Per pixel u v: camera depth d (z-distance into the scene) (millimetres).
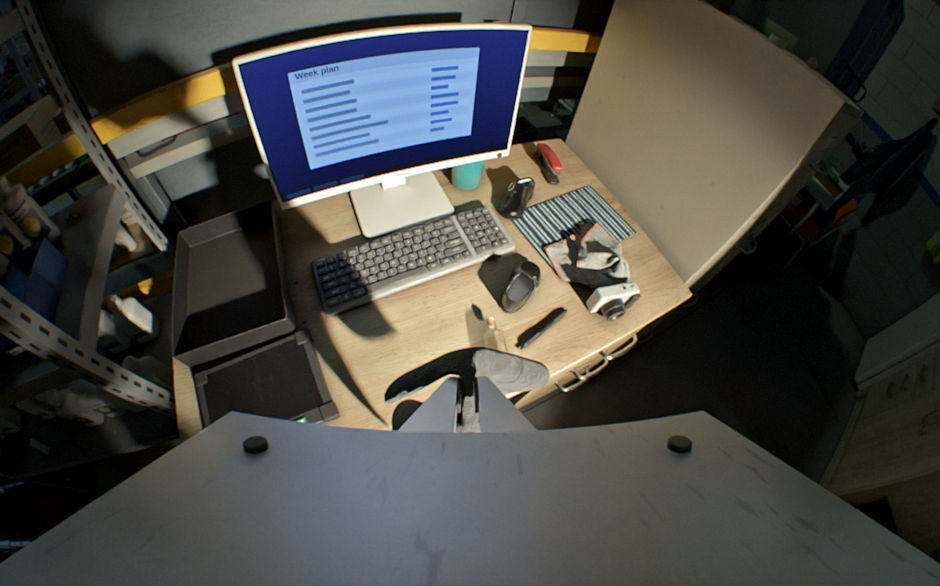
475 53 551
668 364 1472
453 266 717
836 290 1975
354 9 612
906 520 478
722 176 629
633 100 782
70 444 487
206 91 526
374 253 706
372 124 580
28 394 250
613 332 690
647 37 656
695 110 631
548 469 62
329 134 554
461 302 688
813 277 2036
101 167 441
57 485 515
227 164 842
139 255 1054
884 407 1026
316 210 777
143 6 354
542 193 901
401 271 687
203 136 701
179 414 473
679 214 779
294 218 756
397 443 73
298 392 528
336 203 796
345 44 442
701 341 1565
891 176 1256
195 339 555
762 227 851
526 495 54
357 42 448
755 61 452
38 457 417
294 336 583
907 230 1256
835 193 1443
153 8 371
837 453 1189
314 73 456
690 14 528
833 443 1251
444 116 636
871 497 687
